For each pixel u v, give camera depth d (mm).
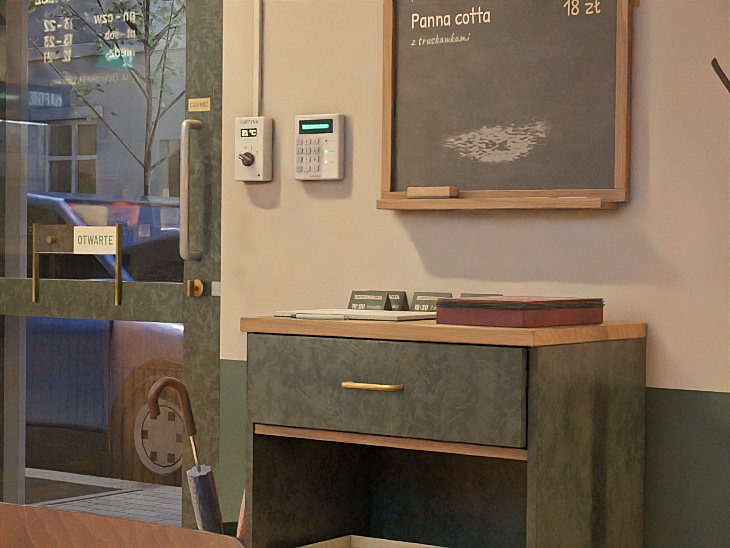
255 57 3972
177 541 1343
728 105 3270
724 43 3274
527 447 3088
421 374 3163
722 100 3277
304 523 3582
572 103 3463
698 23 3306
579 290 3470
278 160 3948
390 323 3220
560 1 3478
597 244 3444
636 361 3344
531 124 3522
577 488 3161
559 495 3107
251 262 4001
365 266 3799
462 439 3109
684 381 3331
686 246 3325
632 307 3398
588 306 3271
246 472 3451
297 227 3916
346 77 3826
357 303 3649
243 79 4010
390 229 3756
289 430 3388
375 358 3227
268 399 3388
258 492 3458
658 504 3367
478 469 3601
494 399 3067
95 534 1402
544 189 3505
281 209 3944
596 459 3219
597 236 3444
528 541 3050
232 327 4038
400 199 3647
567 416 3125
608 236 3429
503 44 3562
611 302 3426
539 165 3512
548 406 3068
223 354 4056
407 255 3729
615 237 3419
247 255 4008
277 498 3508
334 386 3287
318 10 3873
